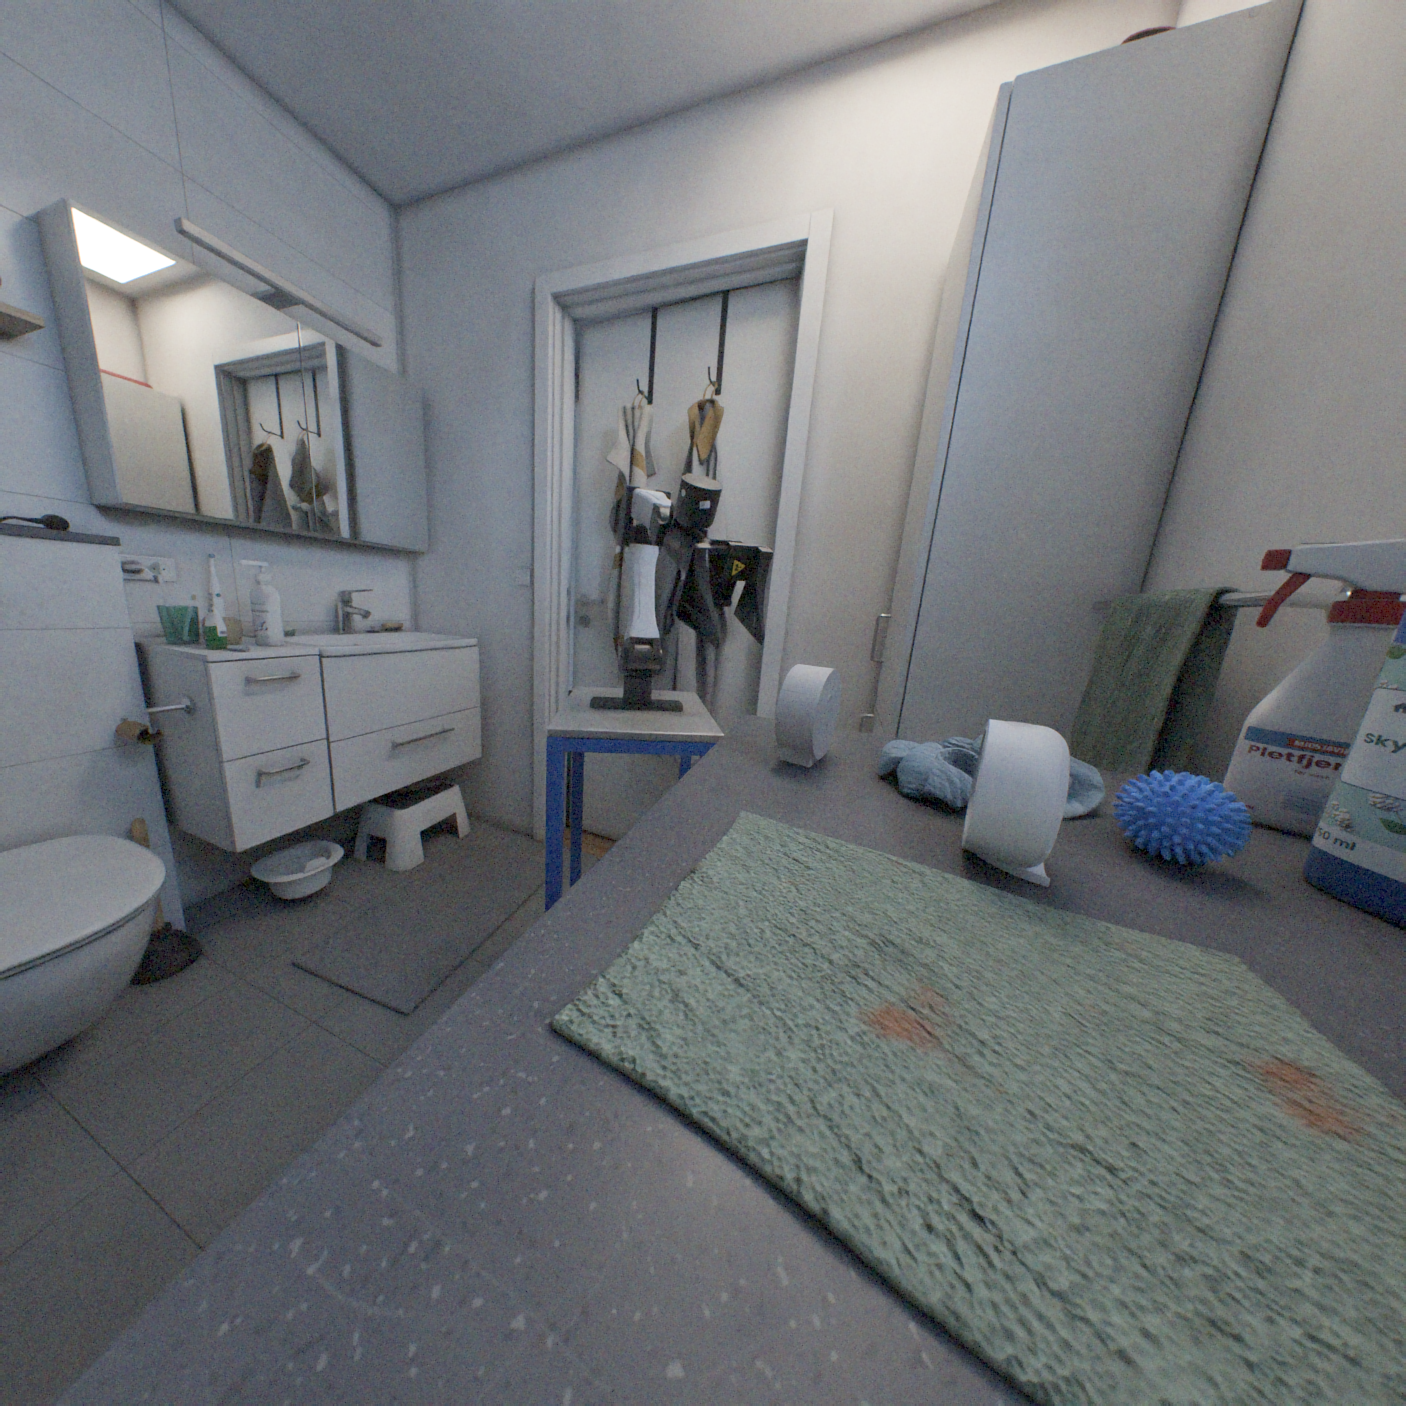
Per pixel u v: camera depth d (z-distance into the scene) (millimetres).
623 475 1516
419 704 1567
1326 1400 88
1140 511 741
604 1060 145
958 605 858
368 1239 103
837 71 1119
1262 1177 125
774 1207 113
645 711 908
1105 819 367
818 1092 139
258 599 1173
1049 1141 131
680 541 605
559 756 758
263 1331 89
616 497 1537
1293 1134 137
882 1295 100
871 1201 113
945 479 832
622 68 1169
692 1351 90
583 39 1114
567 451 1633
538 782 1830
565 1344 90
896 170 1108
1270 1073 156
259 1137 823
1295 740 357
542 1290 97
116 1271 655
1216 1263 107
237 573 1376
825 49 1099
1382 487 429
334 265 1504
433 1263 100
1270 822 370
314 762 1259
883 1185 116
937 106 1061
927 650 890
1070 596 793
